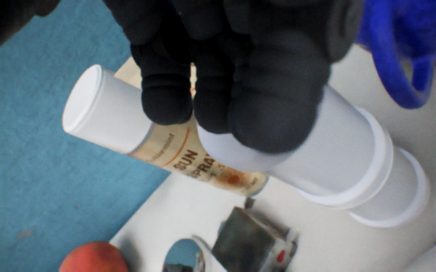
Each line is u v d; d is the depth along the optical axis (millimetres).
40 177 344
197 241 304
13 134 303
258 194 284
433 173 194
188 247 302
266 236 228
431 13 159
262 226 238
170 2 87
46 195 362
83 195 380
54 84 287
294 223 249
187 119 92
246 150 109
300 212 249
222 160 118
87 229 419
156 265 346
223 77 77
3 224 367
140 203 422
